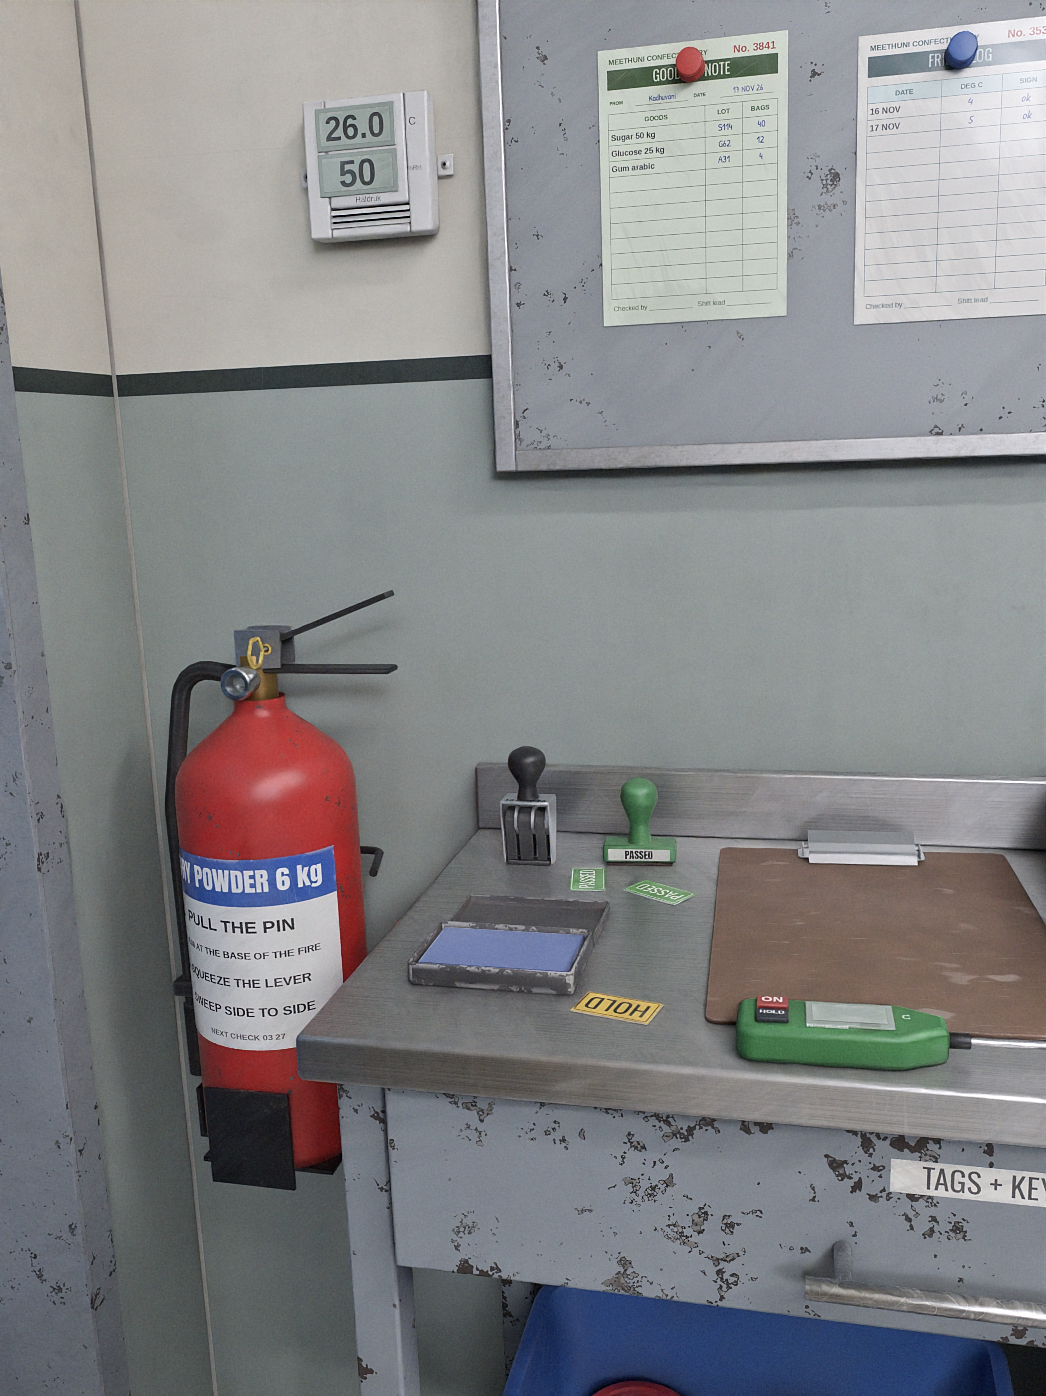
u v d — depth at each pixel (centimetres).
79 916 109.7
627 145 97.4
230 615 116.1
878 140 93.2
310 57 103.8
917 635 102.0
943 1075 65.7
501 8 97.6
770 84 94.1
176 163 108.4
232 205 108.0
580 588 107.7
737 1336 108.1
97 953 112.5
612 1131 70.5
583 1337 111.5
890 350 96.0
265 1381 133.6
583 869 99.3
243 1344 133.3
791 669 104.9
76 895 109.2
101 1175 112.3
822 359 97.3
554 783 108.7
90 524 110.6
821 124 93.9
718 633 105.7
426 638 112.0
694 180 96.7
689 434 100.9
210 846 101.0
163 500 115.2
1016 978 76.3
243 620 115.8
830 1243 68.8
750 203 96.1
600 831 108.6
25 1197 110.0
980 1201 66.3
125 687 116.5
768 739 106.6
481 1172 73.1
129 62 107.5
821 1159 67.9
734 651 105.7
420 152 100.5
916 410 96.5
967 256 93.4
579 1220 72.2
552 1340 108.9
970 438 95.4
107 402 113.0
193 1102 128.4
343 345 108.2
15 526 99.3
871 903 89.4
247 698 104.1
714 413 100.1
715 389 99.7
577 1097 69.3
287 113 105.2
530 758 98.5
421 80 102.1
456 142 102.5
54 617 105.6
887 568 101.4
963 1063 66.8
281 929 101.8
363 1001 77.1
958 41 89.0
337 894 104.6
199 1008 106.3
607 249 99.3
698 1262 71.0
